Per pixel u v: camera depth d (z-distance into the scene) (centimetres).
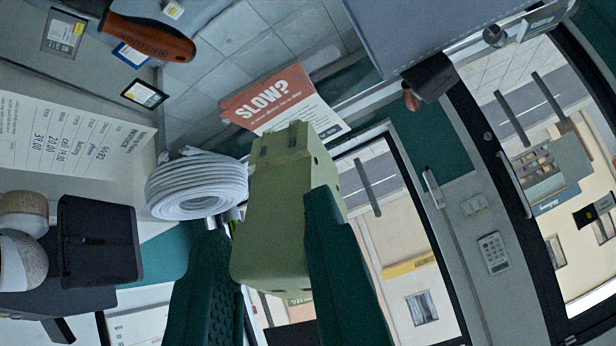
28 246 22.8
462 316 116.5
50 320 37.1
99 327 40.4
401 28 20.0
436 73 24.9
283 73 25.0
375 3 16.8
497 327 100.2
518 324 95.7
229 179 35.0
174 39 15.7
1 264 18.5
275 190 12.5
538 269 98.4
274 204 12.0
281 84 26.5
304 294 12.1
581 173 96.4
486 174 117.3
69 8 10.5
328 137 42.8
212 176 33.1
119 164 29.6
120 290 122.2
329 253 7.3
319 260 7.4
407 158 137.1
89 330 95.5
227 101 26.2
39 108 16.4
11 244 20.6
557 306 89.7
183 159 32.1
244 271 10.0
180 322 7.1
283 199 12.0
